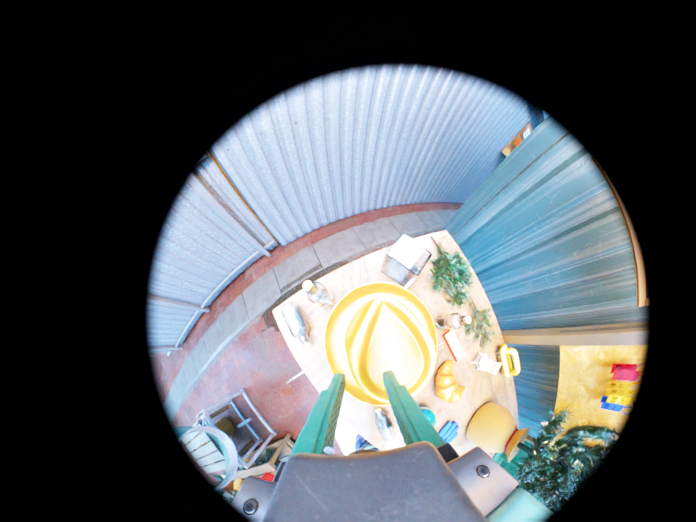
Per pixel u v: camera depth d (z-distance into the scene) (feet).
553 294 0.902
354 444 1.192
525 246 0.959
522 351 1.651
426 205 4.987
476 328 1.175
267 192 1.187
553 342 0.703
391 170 2.519
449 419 0.976
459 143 1.723
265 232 2.076
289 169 1.087
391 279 0.961
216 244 0.977
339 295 0.835
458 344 1.030
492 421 0.821
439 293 1.016
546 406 1.263
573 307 0.682
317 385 0.713
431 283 1.064
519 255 1.112
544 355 1.265
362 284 0.892
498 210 0.973
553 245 0.663
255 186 0.852
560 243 0.578
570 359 0.549
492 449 0.658
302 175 1.404
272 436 1.868
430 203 5.113
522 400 1.975
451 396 0.813
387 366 0.537
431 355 0.583
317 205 2.515
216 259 1.208
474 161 2.595
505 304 1.698
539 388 1.419
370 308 0.539
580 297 0.566
